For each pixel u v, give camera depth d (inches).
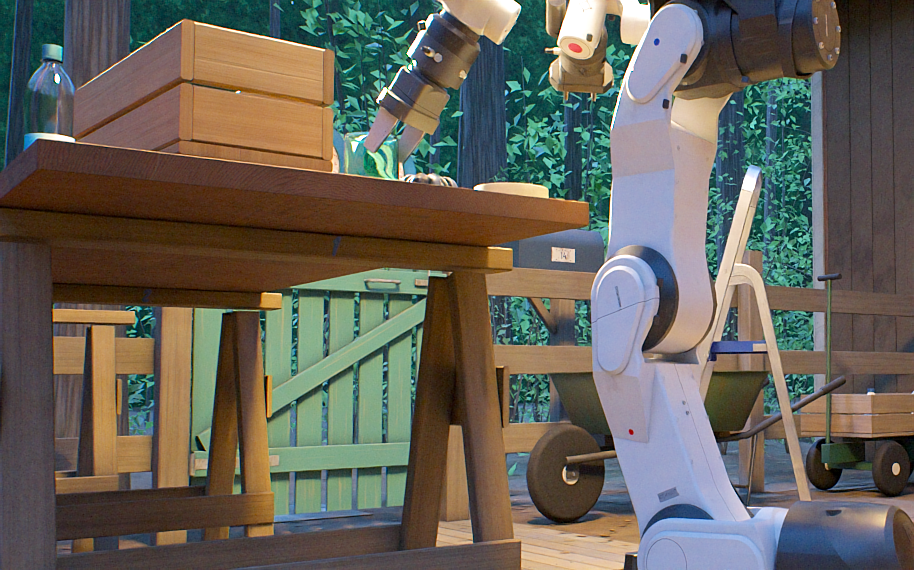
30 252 62.23
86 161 52.98
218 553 75.99
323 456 172.69
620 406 64.47
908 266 292.51
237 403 114.12
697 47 63.24
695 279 66.13
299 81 63.45
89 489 134.43
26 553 58.23
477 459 76.20
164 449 158.10
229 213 65.07
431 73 66.87
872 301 262.38
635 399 63.77
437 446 83.64
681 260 65.09
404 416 183.06
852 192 308.57
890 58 299.75
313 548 80.17
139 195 58.82
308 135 63.67
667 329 63.89
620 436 65.27
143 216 65.89
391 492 180.98
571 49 79.31
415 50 67.09
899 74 297.15
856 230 306.94
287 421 170.78
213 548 75.80
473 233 74.42
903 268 293.77
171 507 105.98
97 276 99.86
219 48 60.41
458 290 78.88
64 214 63.76
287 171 59.11
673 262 64.38
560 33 78.72
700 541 60.40
